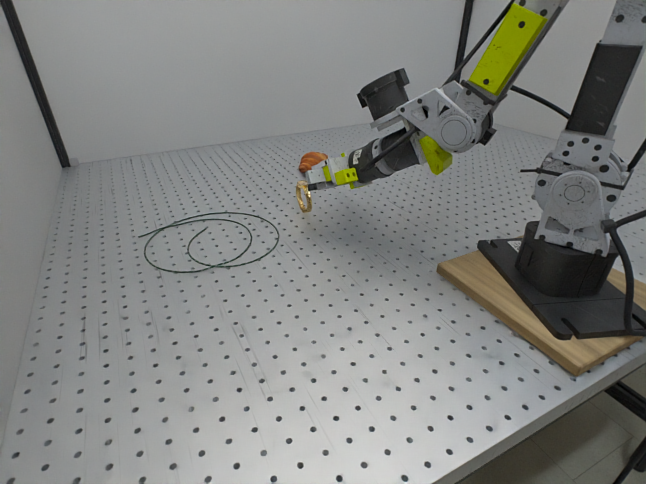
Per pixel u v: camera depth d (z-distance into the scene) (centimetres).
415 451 34.4
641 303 49.0
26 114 76.8
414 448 34.6
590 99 39.2
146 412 38.0
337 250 63.6
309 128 127.4
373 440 35.3
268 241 66.3
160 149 109.3
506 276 53.0
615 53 36.6
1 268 45.2
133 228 70.7
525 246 51.6
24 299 49.8
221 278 57.1
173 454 34.3
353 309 50.9
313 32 113.6
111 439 35.6
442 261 60.6
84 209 77.8
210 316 50.0
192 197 82.7
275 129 122.2
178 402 38.9
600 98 38.7
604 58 37.2
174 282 56.3
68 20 87.7
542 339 43.8
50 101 93.0
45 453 34.5
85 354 44.5
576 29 105.2
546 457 118.3
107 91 97.2
